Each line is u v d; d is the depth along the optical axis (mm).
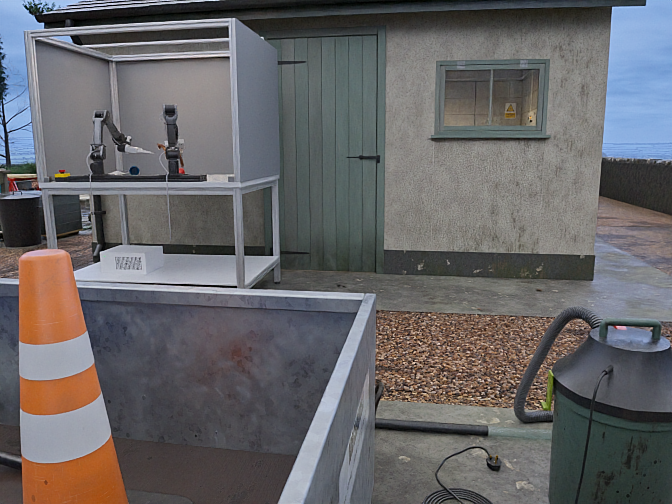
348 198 4571
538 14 4059
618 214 8812
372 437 958
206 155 4246
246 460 1003
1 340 1085
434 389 2397
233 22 3032
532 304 3712
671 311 3515
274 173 4017
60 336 657
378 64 4317
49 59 3451
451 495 1651
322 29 4337
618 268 4809
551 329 1844
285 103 4504
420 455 1884
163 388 1040
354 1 4012
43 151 3368
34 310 644
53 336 652
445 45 4217
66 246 6047
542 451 1895
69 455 668
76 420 672
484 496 1640
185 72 4139
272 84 3896
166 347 1021
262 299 953
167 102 4204
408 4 4020
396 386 2438
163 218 4908
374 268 4652
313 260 4730
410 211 4519
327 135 4497
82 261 5212
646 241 6214
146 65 4168
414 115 4362
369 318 839
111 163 4250
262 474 959
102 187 3331
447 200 4450
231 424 1030
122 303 1019
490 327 3232
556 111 4173
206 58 4097
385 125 4416
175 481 936
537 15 4061
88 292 1010
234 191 3235
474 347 2907
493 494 1660
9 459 948
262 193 4704
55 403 658
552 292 4018
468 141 4330
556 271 4400
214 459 1006
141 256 3650
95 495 692
